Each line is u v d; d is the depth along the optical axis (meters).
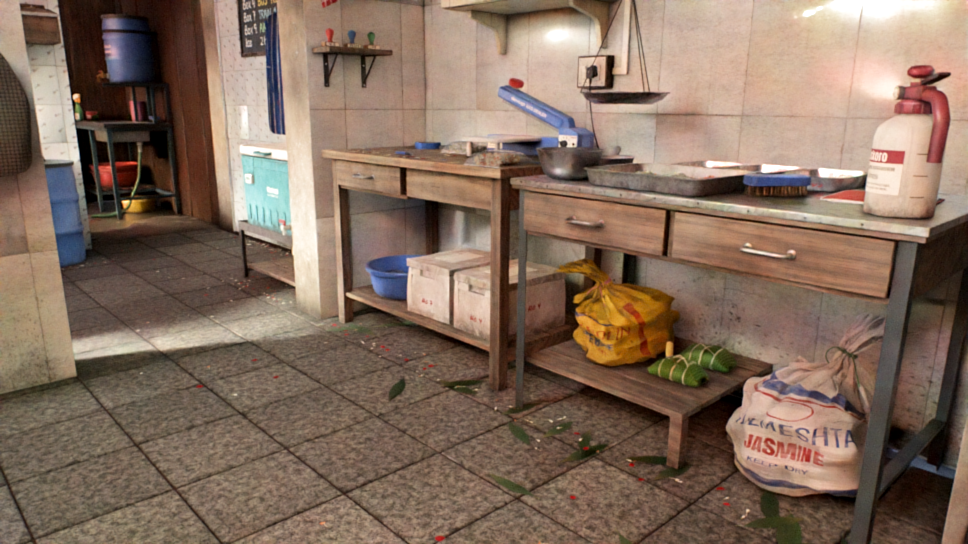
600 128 2.443
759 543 1.486
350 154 2.621
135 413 2.079
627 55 2.297
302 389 2.261
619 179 1.738
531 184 1.920
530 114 2.497
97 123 5.336
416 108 3.114
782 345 2.079
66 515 1.567
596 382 1.937
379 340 2.730
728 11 2.030
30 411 2.087
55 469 1.765
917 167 1.283
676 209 1.597
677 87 2.194
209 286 3.503
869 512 1.402
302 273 3.035
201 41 4.876
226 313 3.061
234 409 2.113
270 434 1.957
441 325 2.482
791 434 1.603
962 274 1.692
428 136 3.167
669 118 2.233
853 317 1.914
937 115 1.211
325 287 2.965
